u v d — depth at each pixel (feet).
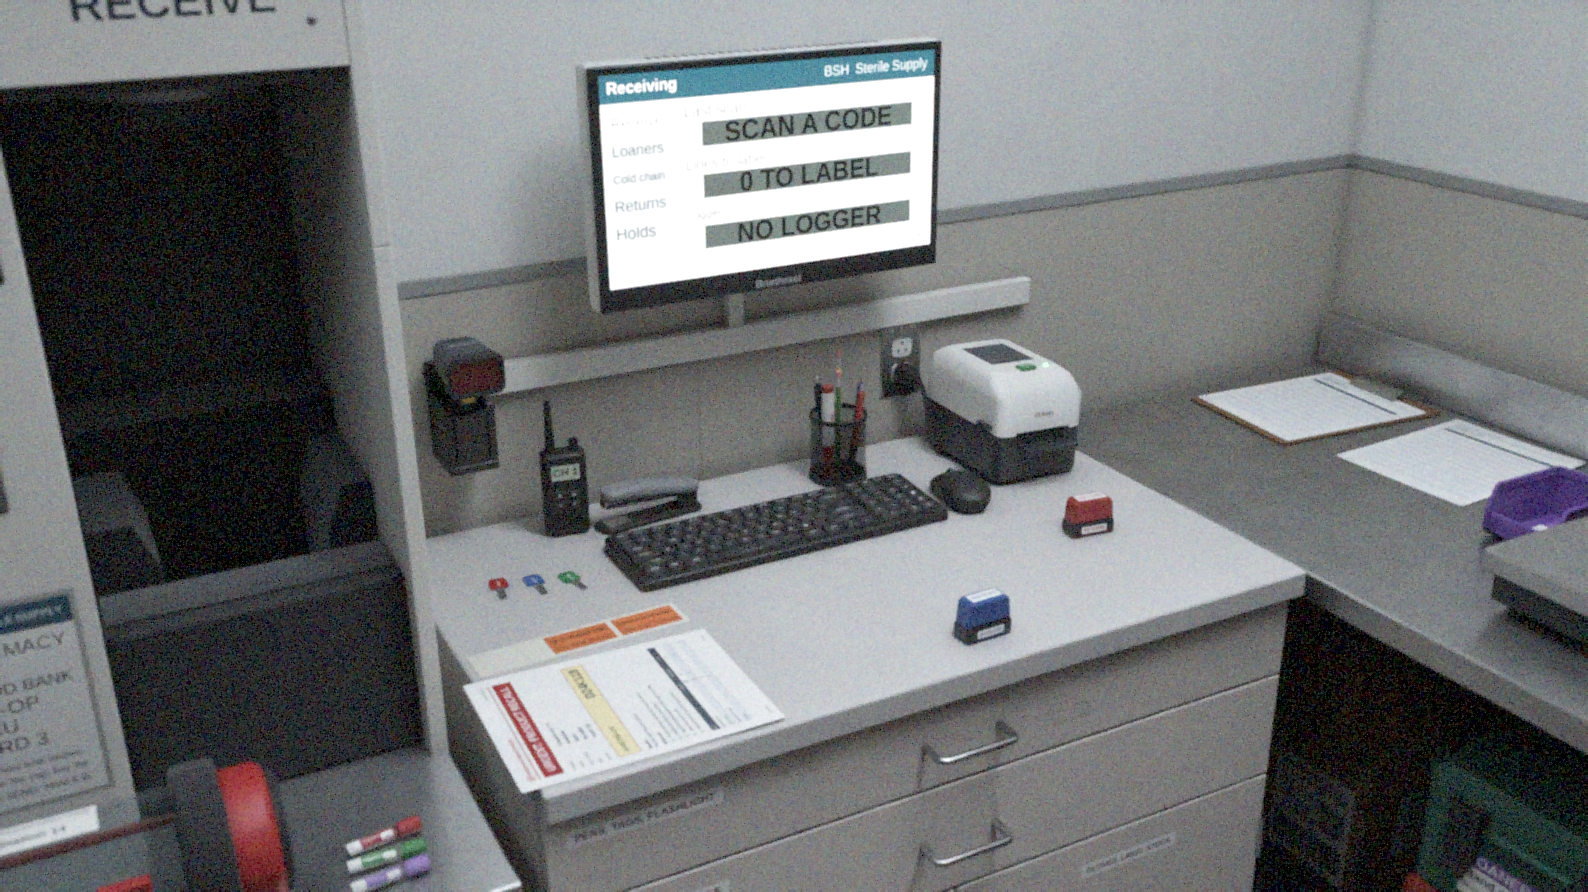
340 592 4.809
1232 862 6.524
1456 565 6.188
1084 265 7.699
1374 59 8.102
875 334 7.224
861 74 6.163
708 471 7.027
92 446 5.205
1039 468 6.852
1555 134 7.242
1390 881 7.615
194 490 5.375
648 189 5.885
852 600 5.802
